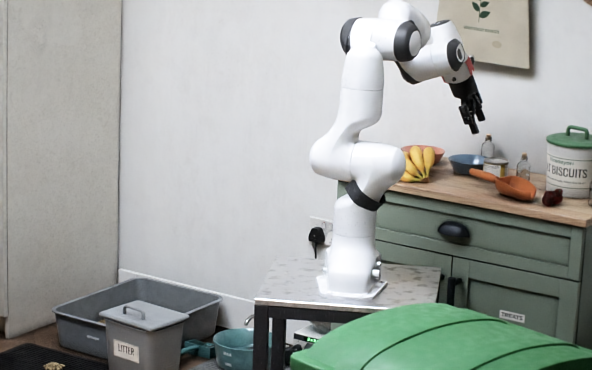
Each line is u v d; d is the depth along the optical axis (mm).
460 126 5228
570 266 4638
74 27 5679
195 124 5807
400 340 3332
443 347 3299
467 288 4837
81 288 5953
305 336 5364
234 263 5825
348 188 4378
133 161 5994
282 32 5534
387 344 3320
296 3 5482
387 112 5367
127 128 5981
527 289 4728
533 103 5072
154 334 5124
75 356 5518
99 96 5856
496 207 4720
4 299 5618
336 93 5461
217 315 5803
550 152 4810
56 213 5769
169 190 5926
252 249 5770
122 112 5980
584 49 4943
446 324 3417
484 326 3440
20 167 5573
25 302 5710
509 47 5022
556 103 5029
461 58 4730
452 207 4815
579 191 4785
